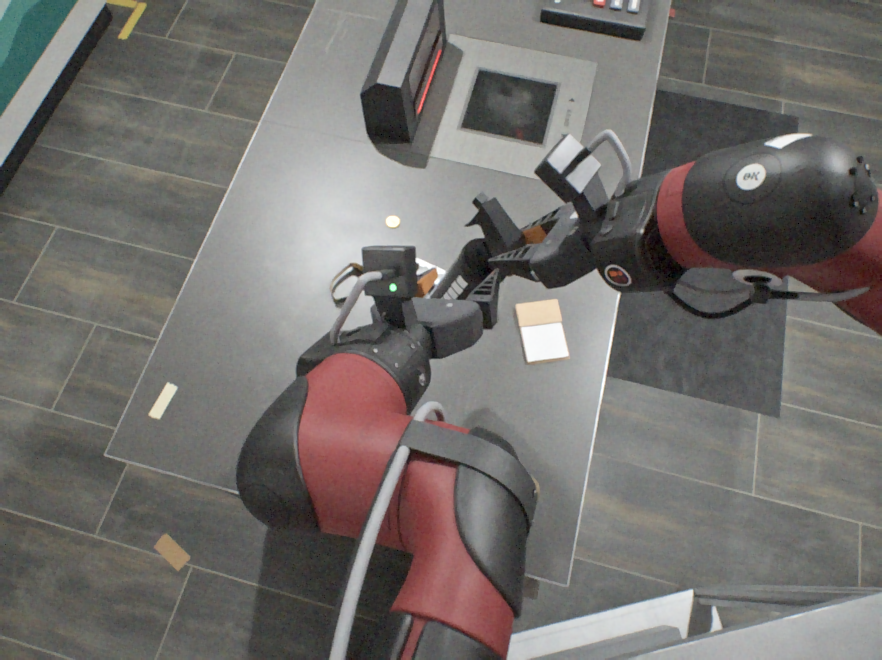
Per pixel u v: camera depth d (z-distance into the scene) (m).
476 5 1.310
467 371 1.005
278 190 1.139
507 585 0.330
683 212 0.459
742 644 0.900
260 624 1.701
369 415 0.411
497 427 0.970
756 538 1.775
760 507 1.807
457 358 1.014
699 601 1.578
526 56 1.256
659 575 1.740
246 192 1.138
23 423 1.918
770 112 2.348
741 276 0.485
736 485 1.831
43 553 1.774
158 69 2.451
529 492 0.376
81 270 2.117
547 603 1.715
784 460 1.858
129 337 2.023
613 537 1.779
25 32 2.136
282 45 2.493
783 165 0.407
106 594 1.732
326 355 0.503
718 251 0.451
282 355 1.018
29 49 2.168
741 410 1.916
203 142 2.315
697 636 0.942
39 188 2.244
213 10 2.569
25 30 2.134
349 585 0.309
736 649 0.898
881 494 1.818
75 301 2.073
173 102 2.388
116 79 2.433
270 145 1.177
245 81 2.424
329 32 1.284
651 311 2.040
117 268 2.118
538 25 1.287
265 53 2.478
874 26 2.508
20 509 1.821
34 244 2.156
